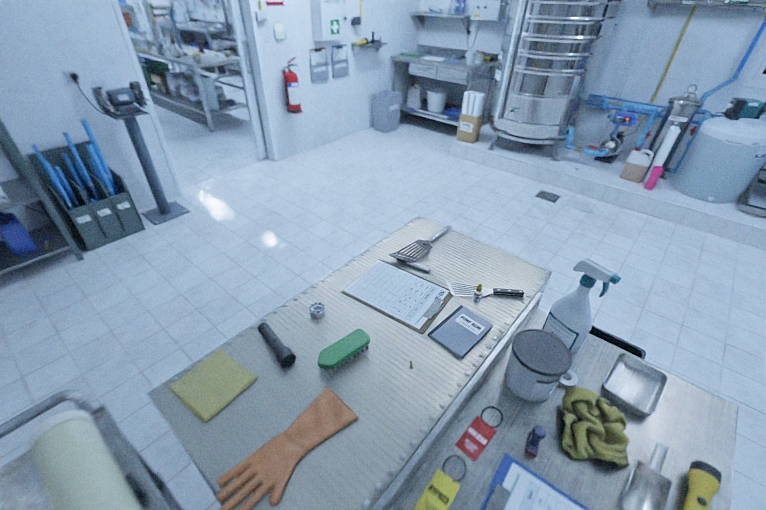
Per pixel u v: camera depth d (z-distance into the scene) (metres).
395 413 0.899
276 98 3.762
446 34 4.737
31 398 1.767
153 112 2.969
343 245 2.805
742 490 1.477
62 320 2.167
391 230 2.980
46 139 2.545
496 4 4.053
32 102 2.418
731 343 2.080
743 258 2.726
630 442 0.780
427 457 0.743
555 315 0.949
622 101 3.788
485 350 1.056
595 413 0.810
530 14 3.171
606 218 3.168
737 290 2.440
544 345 0.836
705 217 2.968
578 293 0.884
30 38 2.294
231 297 2.337
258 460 0.800
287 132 4.034
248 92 3.653
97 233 2.701
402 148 4.429
